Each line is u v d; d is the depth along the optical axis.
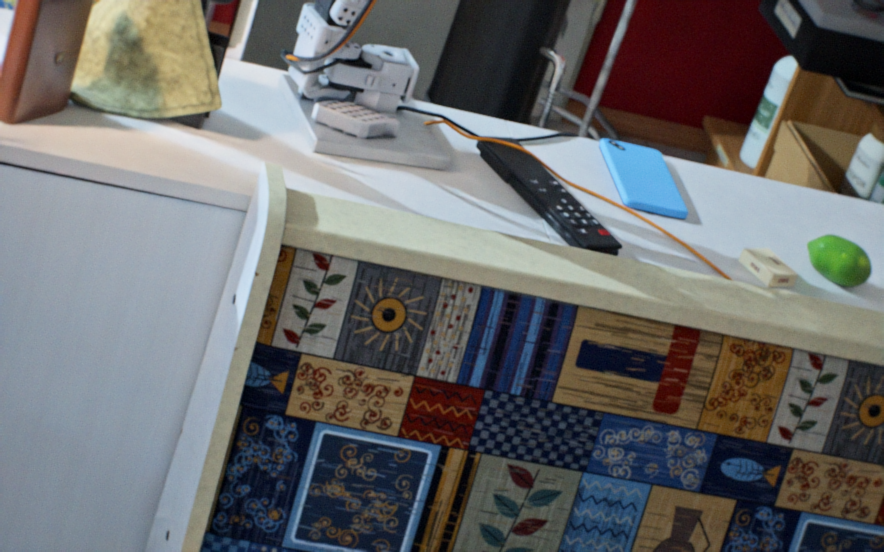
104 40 2.324
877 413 2.378
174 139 2.313
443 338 2.259
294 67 2.396
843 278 2.474
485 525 2.331
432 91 3.820
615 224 2.456
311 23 2.378
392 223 2.250
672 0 4.711
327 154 2.390
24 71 2.209
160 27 2.301
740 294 2.350
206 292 2.306
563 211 2.397
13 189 2.221
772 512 2.390
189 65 2.316
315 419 2.261
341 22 2.357
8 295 2.275
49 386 2.331
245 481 2.270
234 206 2.262
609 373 2.304
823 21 3.966
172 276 2.291
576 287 2.261
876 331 2.372
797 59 4.032
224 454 2.230
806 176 4.254
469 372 2.275
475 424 2.293
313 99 2.458
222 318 2.278
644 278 2.314
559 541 2.353
